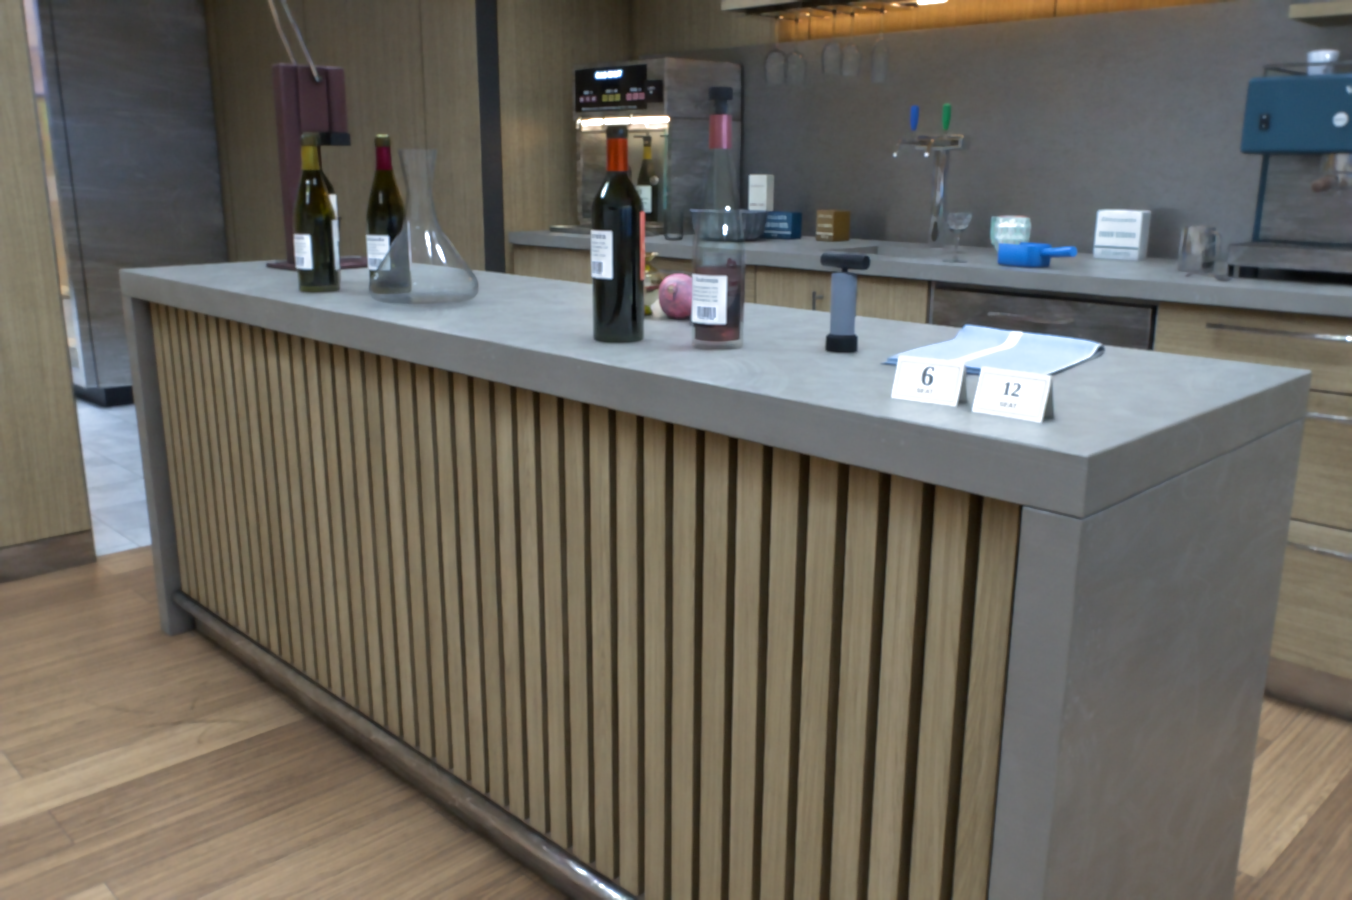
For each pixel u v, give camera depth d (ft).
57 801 6.887
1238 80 9.468
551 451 5.273
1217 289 7.828
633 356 4.859
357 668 7.141
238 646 8.363
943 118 10.690
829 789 4.414
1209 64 9.609
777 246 11.367
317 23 15.391
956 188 11.541
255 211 17.739
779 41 12.872
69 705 8.103
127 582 10.476
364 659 7.048
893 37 11.761
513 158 13.602
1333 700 8.009
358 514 6.815
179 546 9.084
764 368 4.588
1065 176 10.691
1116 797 3.902
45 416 10.450
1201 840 4.707
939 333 5.562
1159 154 10.035
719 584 4.608
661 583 4.869
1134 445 3.453
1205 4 9.549
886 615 4.014
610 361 4.734
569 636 5.426
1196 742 4.419
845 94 12.311
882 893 4.259
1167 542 3.800
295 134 8.482
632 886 5.412
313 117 8.530
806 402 3.962
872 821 4.234
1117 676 3.702
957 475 3.567
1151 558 3.724
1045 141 10.773
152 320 8.648
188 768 7.271
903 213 12.045
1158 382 4.331
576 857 5.888
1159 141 10.016
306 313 6.555
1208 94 9.656
